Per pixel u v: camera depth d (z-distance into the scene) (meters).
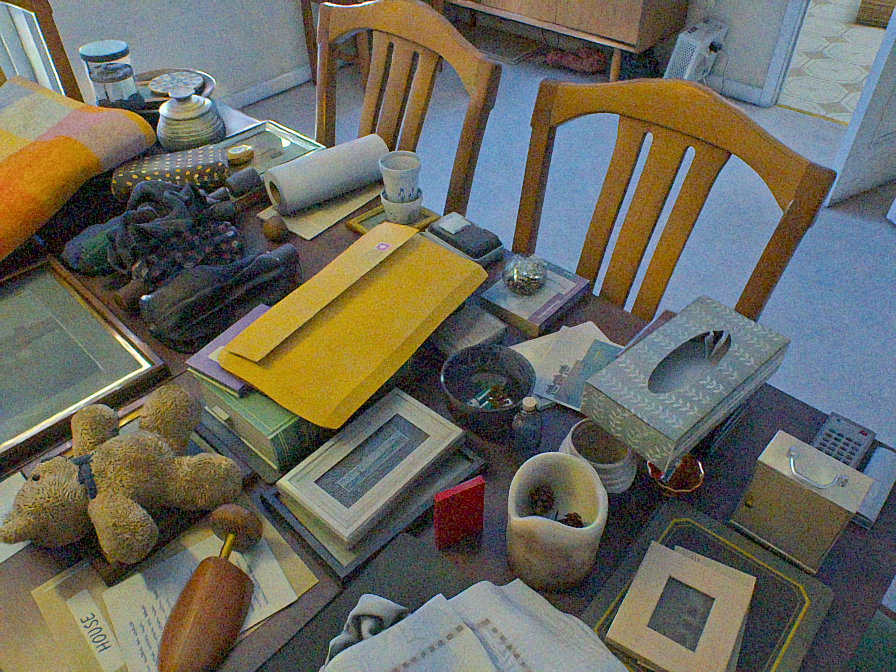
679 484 0.847
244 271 1.078
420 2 1.266
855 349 2.128
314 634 0.703
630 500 0.843
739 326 0.855
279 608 0.744
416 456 0.847
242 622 0.730
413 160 1.240
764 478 0.738
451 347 0.993
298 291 0.971
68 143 1.170
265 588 0.761
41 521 0.733
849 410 1.950
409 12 1.276
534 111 1.146
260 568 0.778
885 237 2.557
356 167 1.307
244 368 0.875
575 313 1.096
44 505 0.734
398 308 0.968
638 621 0.703
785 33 3.129
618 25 3.165
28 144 1.224
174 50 3.031
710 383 0.784
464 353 0.991
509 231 2.607
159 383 0.993
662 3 3.128
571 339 1.040
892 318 2.231
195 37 3.077
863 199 2.747
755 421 0.932
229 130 1.563
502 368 1.008
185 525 0.811
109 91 1.348
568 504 0.766
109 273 1.129
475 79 1.203
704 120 0.991
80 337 1.045
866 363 2.084
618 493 0.784
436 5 3.480
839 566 0.777
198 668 0.685
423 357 1.026
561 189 2.822
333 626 0.708
